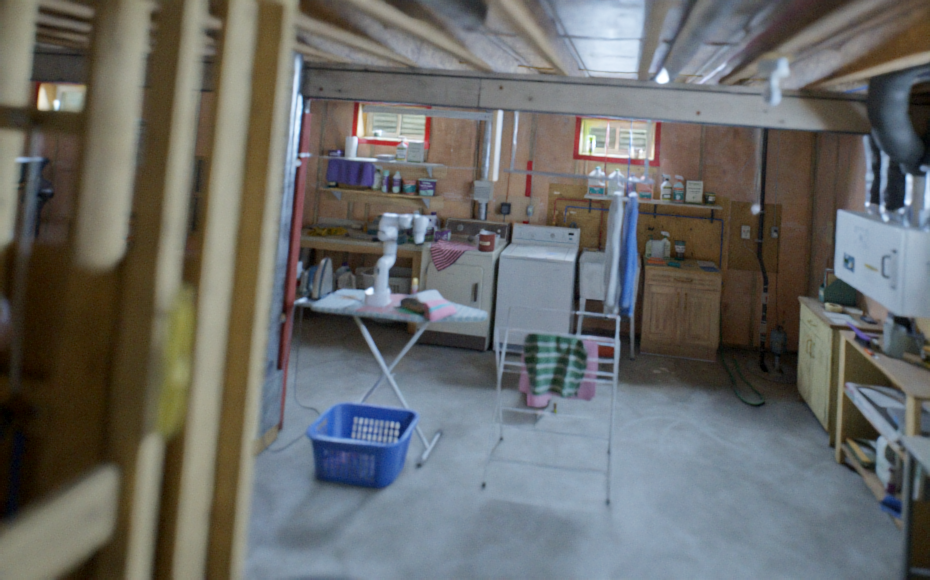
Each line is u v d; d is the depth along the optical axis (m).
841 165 4.633
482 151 5.533
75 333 1.456
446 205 5.640
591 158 5.490
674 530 2.719
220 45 1.425
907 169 2.946
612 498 2.926
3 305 1.617
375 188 5.610
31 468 1.580
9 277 1.619
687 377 4.511
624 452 3.364
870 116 2.722
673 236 5.352
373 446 2.826
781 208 5.249
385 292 3.301
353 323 5.188
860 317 3.795
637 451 3.385
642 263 5.374
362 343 4.734
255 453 3.070
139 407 1.151
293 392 3.812
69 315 1.437
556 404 3.794
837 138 4.742
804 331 4.132
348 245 5.186
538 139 5.573
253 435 1.498
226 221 1.457
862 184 4.205
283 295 3.258
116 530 1.144
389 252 3.417
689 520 2.799
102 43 1.474
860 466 3.166
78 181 1.451
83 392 1.490
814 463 3.394
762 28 2.214
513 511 2.772
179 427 1.386
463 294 4.706
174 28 1.185
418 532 2.584
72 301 1.442
